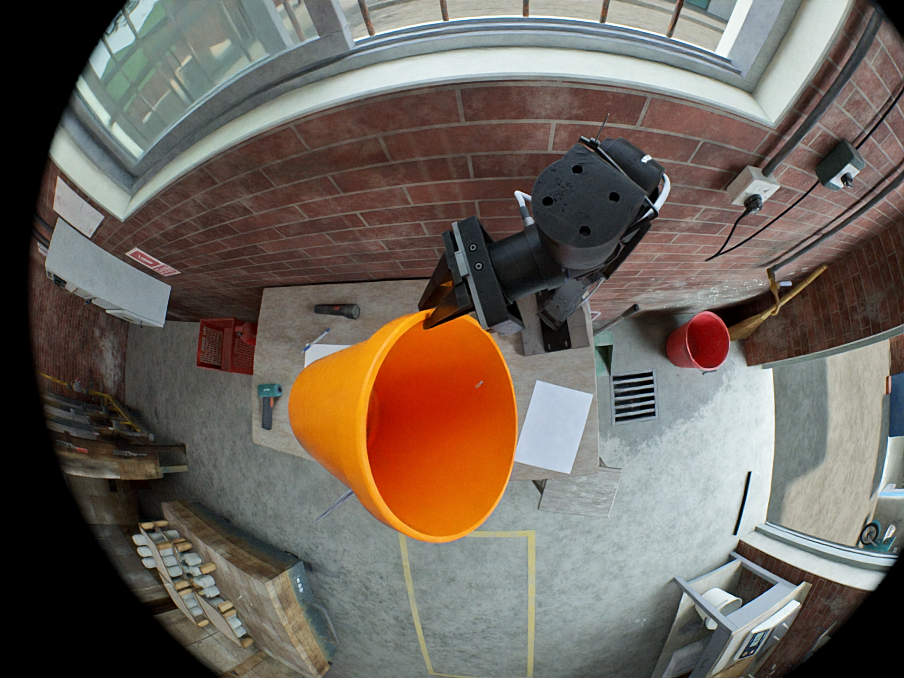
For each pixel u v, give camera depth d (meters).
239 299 1.067
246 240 0.583
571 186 0.166
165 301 0.781
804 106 0.215
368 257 0.752
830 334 0.800
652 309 1.429
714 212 0.549
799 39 0.141
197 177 0.326
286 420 0.759
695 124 0.328
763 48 0.210
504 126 0.368
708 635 0.651
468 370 0.421
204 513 0.904
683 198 0.513
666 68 0.303
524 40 0.301
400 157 0.413
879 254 0.468
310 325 0.858
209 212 0.435
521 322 0.281
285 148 0.343
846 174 0.252
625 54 0.306
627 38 0.289
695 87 0.291
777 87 0.239
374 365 0.220
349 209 0.531
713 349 1.377
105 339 1.136
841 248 0.629
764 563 0.732
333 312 0.838
